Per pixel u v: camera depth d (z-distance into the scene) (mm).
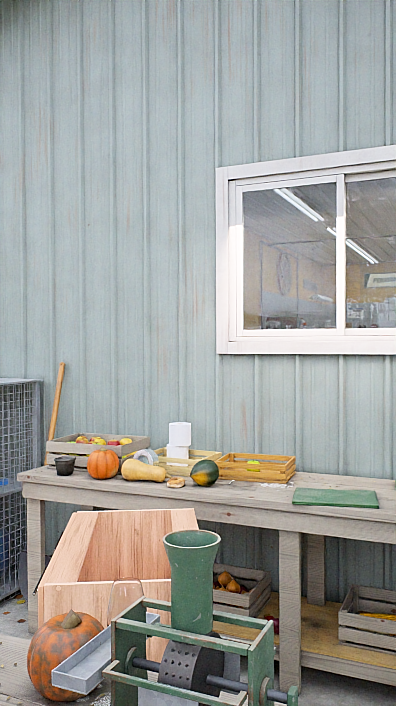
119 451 3171
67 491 3099
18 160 3978
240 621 990
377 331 3099
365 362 3107
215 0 3377
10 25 3978
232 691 1051
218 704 871
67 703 1205
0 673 1315
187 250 3499
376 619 2647
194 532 1024
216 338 3418
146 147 3576
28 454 3823
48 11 3834
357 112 3094
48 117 3851
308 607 3099
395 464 3058
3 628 3315
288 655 2682
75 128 3793
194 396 3497
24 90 3947
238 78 3352
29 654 1219
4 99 4014
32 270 3947
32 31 3911
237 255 3363
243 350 3332
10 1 3973
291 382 3267
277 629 2794
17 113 3974
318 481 3000
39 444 3896
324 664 2657
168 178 3535
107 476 3054
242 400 3383
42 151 3898
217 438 3428
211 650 987
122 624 980
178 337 3535
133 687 1040
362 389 3116
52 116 3856
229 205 3373
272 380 3308
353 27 3096
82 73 3758
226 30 3374
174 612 965
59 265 3864
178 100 3481
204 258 3456
